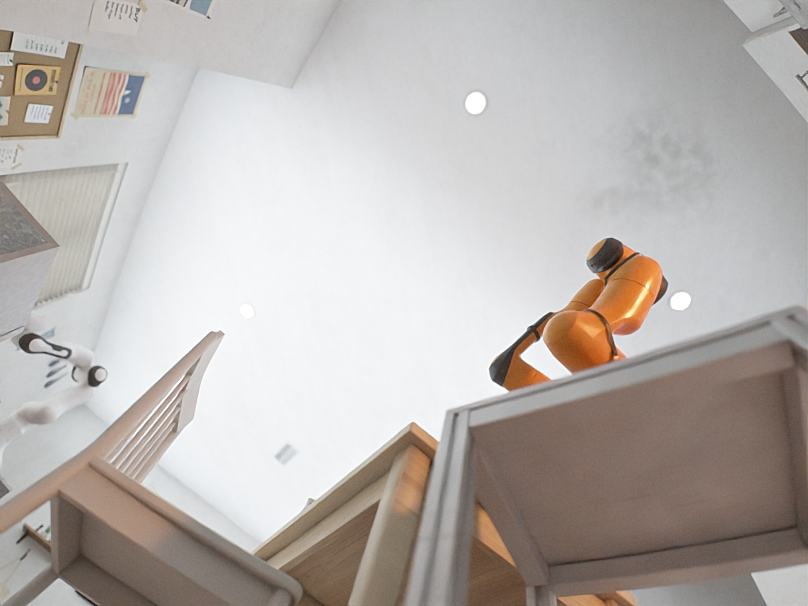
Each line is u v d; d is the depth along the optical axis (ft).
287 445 12.609
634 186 7.209
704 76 6.213
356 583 1.776
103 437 2.059
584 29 6.398
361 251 9.170
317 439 12.142
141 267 11.071
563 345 2.572
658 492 1.719
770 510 1.613
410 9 6.920
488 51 6.906
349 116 7.984
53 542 2.117
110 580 2.492
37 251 3.031
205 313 11.161
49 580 2.305
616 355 2.560
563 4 6.323
